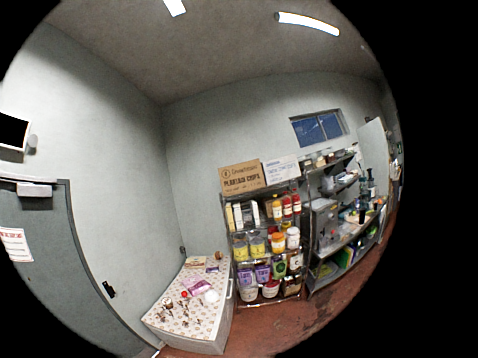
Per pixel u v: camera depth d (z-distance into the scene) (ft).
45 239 0.685
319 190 3.343
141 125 4.517
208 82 5.220
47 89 0.980
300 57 3.112
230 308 2.177
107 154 2.742
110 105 3.015
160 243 3.702
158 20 1.894
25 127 0.592
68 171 1.603
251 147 4.755
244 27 2.316
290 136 4.207
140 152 4.158
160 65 3.731
